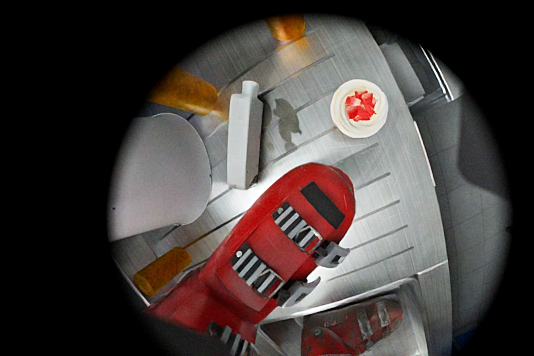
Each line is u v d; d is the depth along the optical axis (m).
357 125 0.162
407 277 0.276
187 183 0.207
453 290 1.288
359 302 0.459
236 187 0.196
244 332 0.121
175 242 0.297
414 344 0.523
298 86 0.189
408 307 0.446
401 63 0.594
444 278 0.267
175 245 0.300
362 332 0.344
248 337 0.122
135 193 0.140
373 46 0.161
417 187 0.219
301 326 0.521
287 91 0.192
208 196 0.252
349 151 0.212
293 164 0.225
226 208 0.259
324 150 0.215
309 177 0.159
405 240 0.248
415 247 0.251
